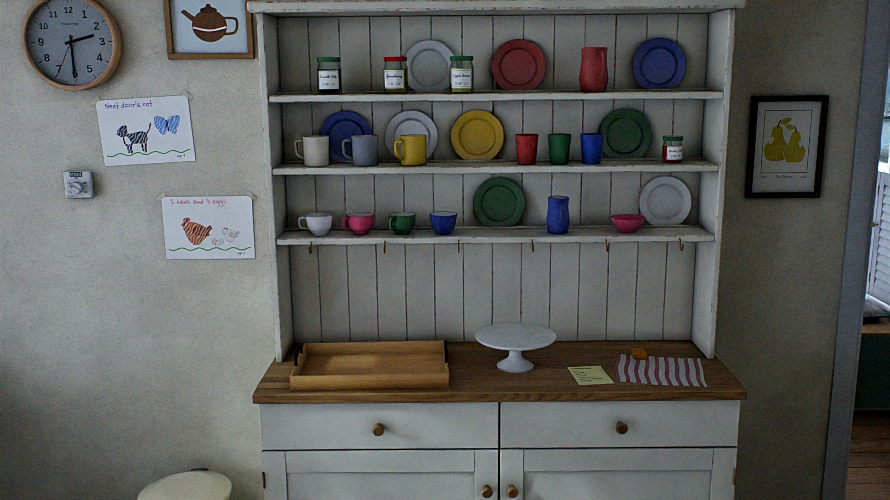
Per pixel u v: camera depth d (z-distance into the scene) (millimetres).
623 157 2609
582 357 2615
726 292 2752
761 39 2577
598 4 2330
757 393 2829
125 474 2895
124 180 2674
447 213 2600
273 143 2487
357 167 2475
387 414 2366
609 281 2727
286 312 2660
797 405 2838
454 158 2641
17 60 2593
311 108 2609
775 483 2901
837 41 2579
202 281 2746
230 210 2691
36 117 2631
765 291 2752
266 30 2406
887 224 4551
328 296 2739
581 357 2615
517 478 2409
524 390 2348
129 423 2854
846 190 2679
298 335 2768
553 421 2370
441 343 2648
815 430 2858
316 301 2743
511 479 2409
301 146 2633
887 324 4364
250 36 2560
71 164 2663
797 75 2601
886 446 3971
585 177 2653
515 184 2645
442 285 2730
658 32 2557
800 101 2613
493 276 2724
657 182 2645
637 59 2556
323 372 2487
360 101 2424
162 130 2636
